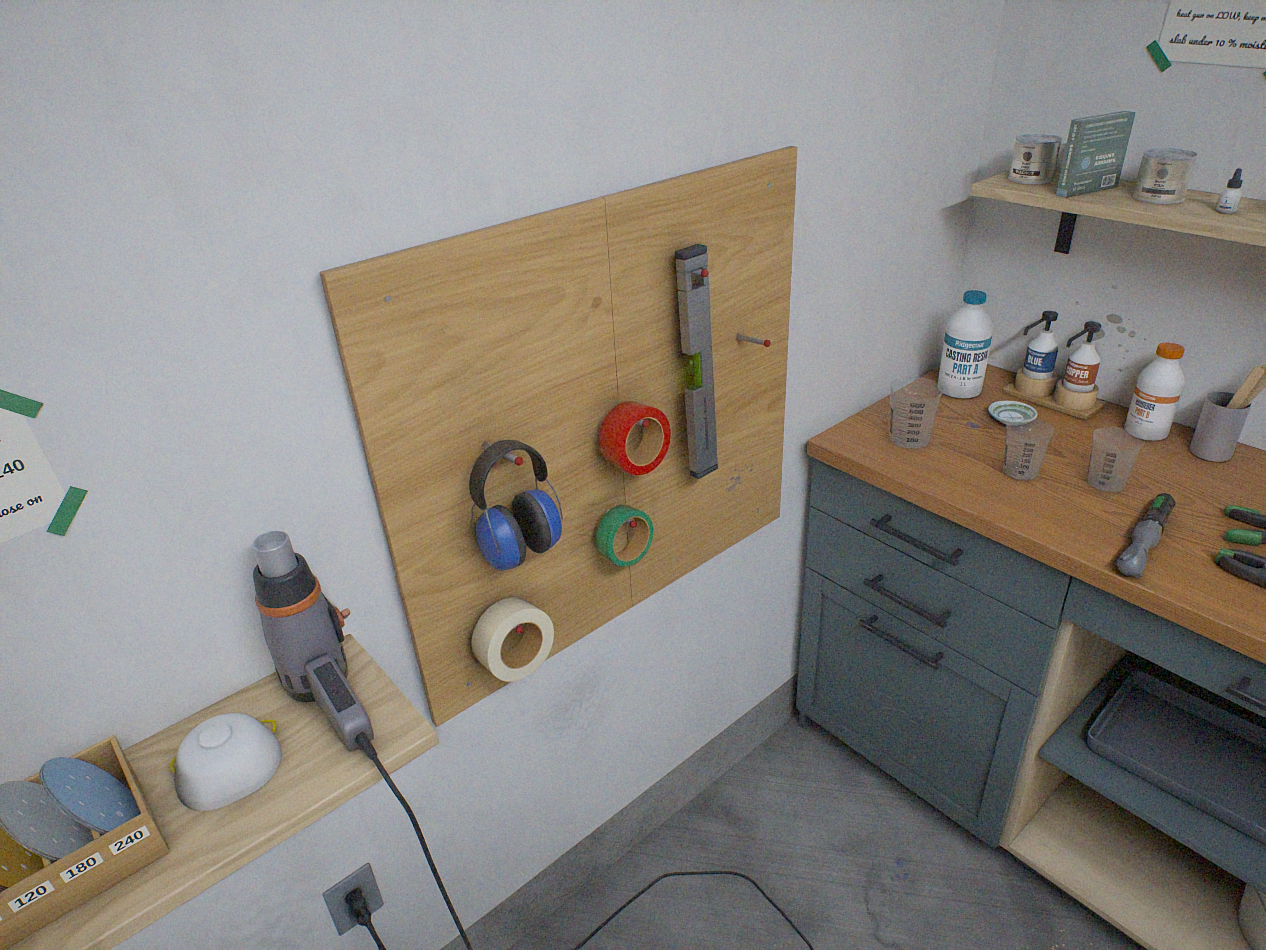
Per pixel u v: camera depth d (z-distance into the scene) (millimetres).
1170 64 1551
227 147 903
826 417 1870
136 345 916
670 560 1639
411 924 1583
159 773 1041
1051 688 1614
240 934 1320
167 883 915
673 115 1279
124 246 875
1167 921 1703
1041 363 1851
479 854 1638
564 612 1492
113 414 927
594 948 1814
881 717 2002
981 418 1835
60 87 793
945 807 1939
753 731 2195
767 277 1515
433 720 1389
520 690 1539
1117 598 1417
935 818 2035
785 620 2091
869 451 1744
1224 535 1454
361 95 973
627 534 1526
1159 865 1804
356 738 1038
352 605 1227
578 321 1268
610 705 1739
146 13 815
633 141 1248
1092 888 1769
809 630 2070
